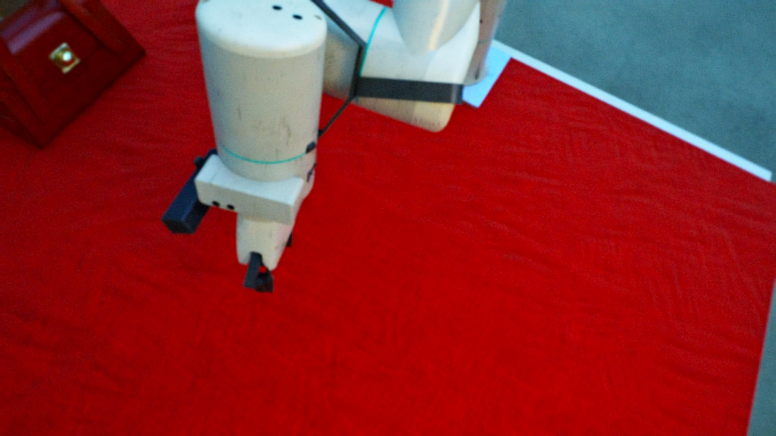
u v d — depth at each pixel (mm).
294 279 801
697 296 842
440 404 726
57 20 789
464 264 837
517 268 841
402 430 705
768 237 911
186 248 812
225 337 748
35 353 715
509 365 761
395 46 368
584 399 745
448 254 844
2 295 751
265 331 757
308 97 341
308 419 703
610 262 860
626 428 730
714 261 877
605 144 986
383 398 724
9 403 680
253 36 285
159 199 851
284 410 706
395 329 775
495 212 890
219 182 380
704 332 811
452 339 774
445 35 367
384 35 369
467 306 802
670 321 816
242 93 314
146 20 1052
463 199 898
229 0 304
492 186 917
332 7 371
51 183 849
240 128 342
